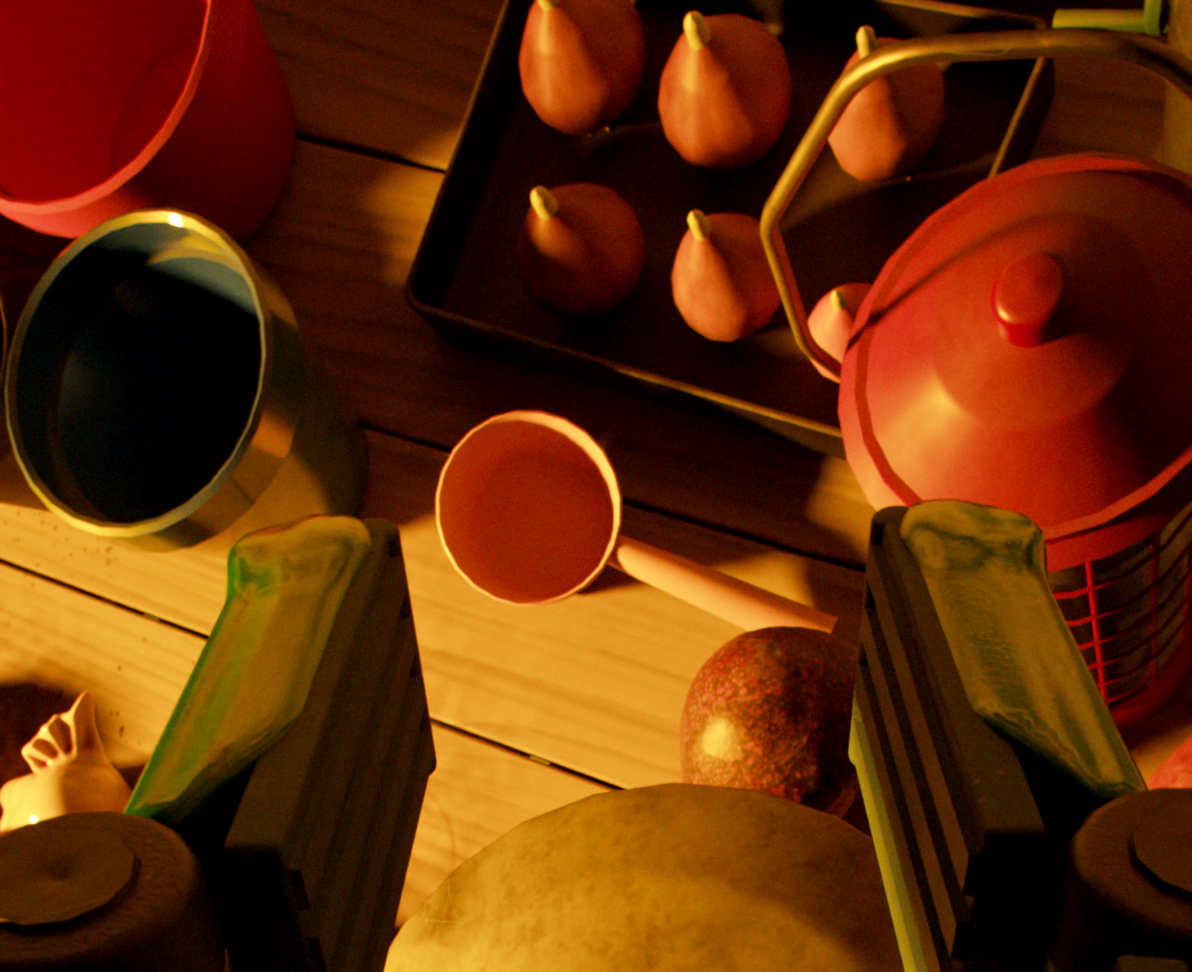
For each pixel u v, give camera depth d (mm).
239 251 508
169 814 83
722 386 545
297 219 621
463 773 583
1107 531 288
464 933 366
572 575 564
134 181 547
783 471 540
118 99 643
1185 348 275
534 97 544
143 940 74
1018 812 81
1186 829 78
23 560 668
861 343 304
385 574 109
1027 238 277
